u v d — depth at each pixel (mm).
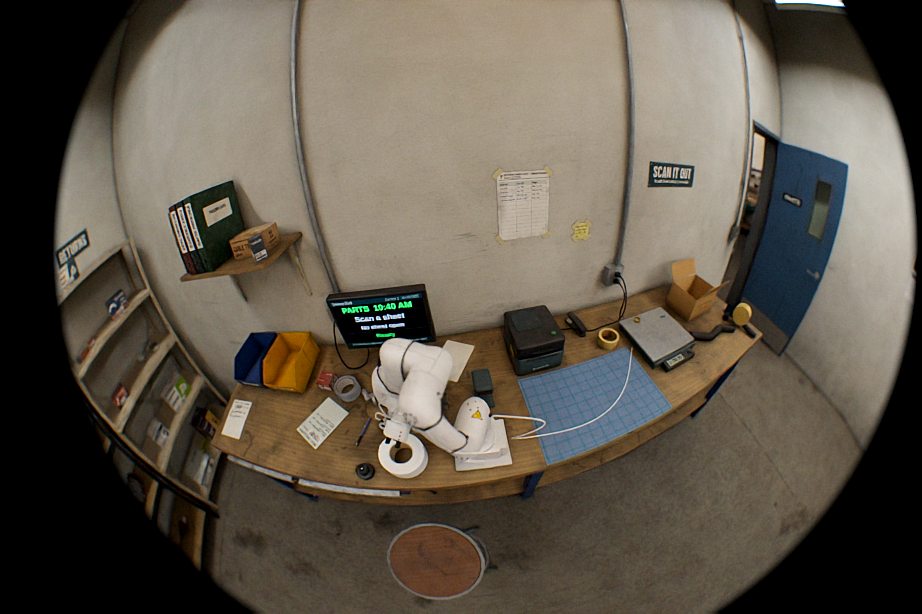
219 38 369
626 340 1028
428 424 379
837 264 606
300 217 830
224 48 411
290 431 607
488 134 852
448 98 773
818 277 814
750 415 915
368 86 698
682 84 854
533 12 665
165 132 421
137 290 504
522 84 791
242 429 523
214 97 498
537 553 619
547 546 654
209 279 805
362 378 918
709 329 952
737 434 850
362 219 891
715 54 775
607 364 922
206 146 573
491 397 836
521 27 690
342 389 850
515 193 961
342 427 685
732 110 950
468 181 912
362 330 890
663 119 925
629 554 457
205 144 567
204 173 616
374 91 710
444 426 394
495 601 328
